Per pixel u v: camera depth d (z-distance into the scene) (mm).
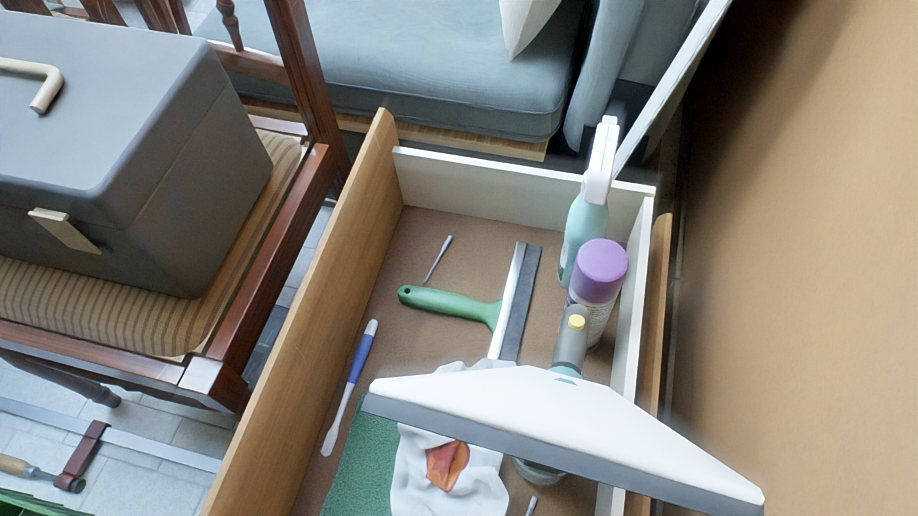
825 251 493
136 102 538
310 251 1232
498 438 400
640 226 730
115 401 1058
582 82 845
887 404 363
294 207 756
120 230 525
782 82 701
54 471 1018
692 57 626
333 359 725
